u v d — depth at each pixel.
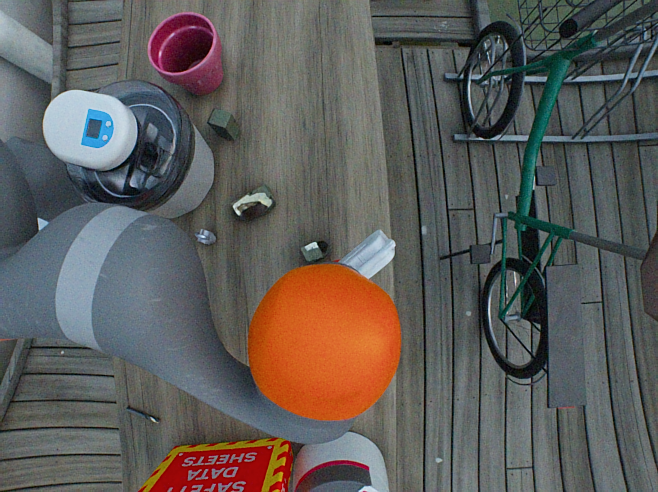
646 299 0.563
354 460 0.506
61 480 1.441
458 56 1.531
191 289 0.263
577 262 1.448
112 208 0.256
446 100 1.516
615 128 1.486
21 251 0.229
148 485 0.478
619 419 1.390
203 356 0.264
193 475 0.493
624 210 1.457
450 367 1.433
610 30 0.685
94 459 1.443
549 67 0.876
